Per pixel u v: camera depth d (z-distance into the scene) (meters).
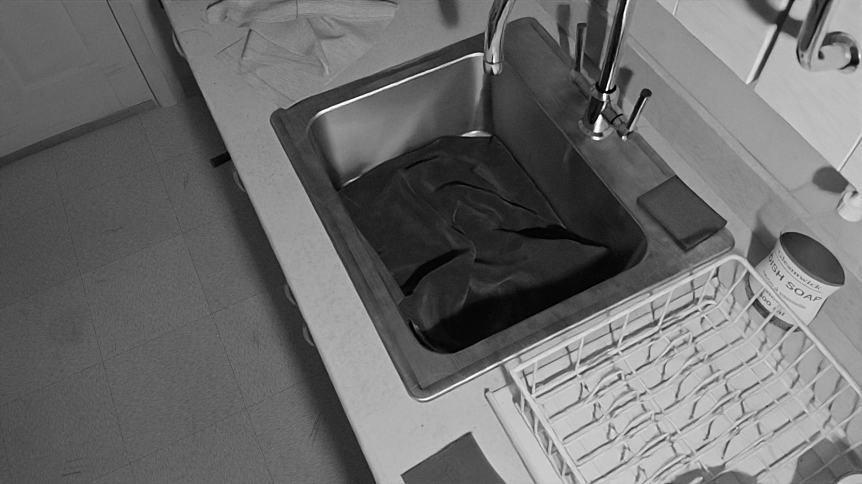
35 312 1.921
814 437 0.776
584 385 0.799
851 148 0.358
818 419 0.787
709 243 0.924
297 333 1.867
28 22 1.912
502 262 1.049
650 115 1.038
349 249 0.932
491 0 1.217
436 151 1.249
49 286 1.967
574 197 1.081
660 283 0.892
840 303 0.834
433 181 1.197
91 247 2.038
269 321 1.889
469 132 1.272
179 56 2.239
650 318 0.864
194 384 1.794
